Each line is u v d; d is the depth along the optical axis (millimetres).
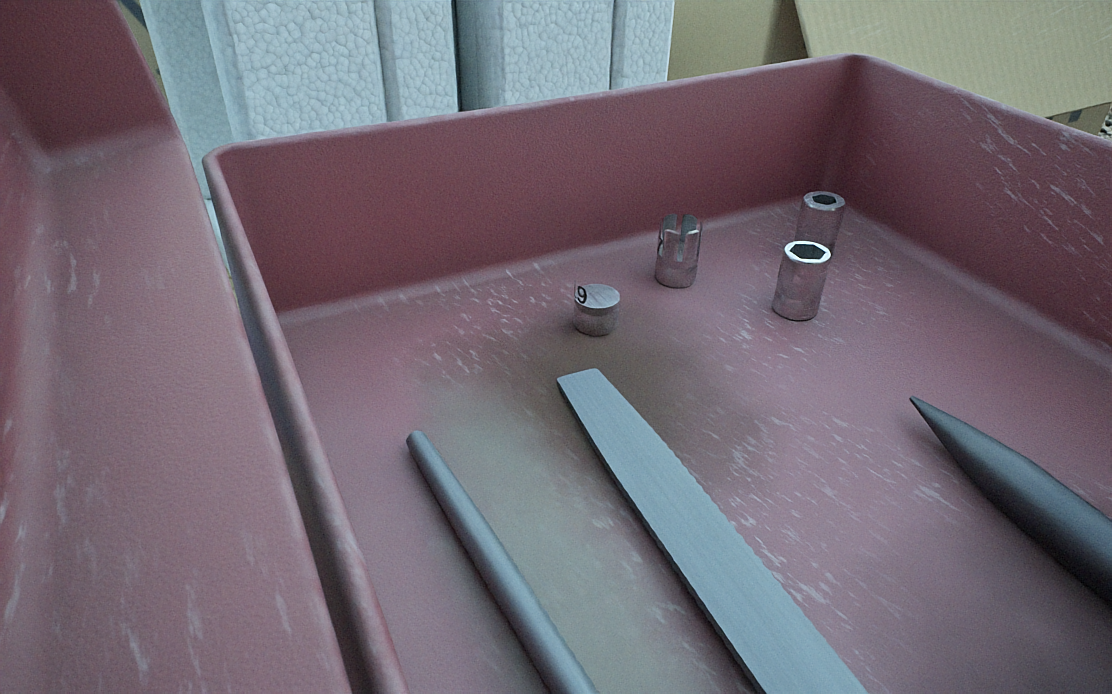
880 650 218
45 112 265
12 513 149
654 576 235
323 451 168
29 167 263
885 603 230
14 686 125
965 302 357
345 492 260
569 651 204
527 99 483
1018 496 248
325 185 315
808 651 206
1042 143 325
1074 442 285
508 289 360
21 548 145
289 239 320
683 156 383
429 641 217
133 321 198
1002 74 582
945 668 214
